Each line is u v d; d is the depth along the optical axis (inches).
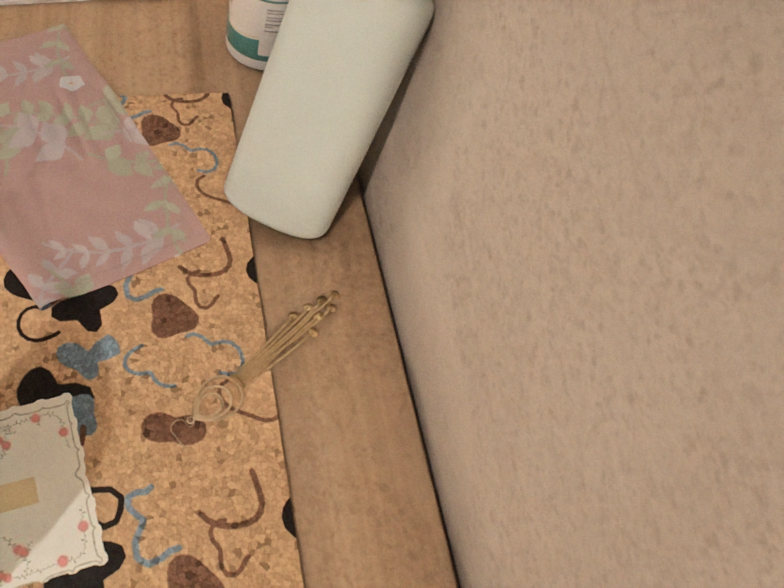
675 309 7.99
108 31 21.11
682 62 7.79
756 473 7.00
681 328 7.91
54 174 17.77
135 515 13.48
